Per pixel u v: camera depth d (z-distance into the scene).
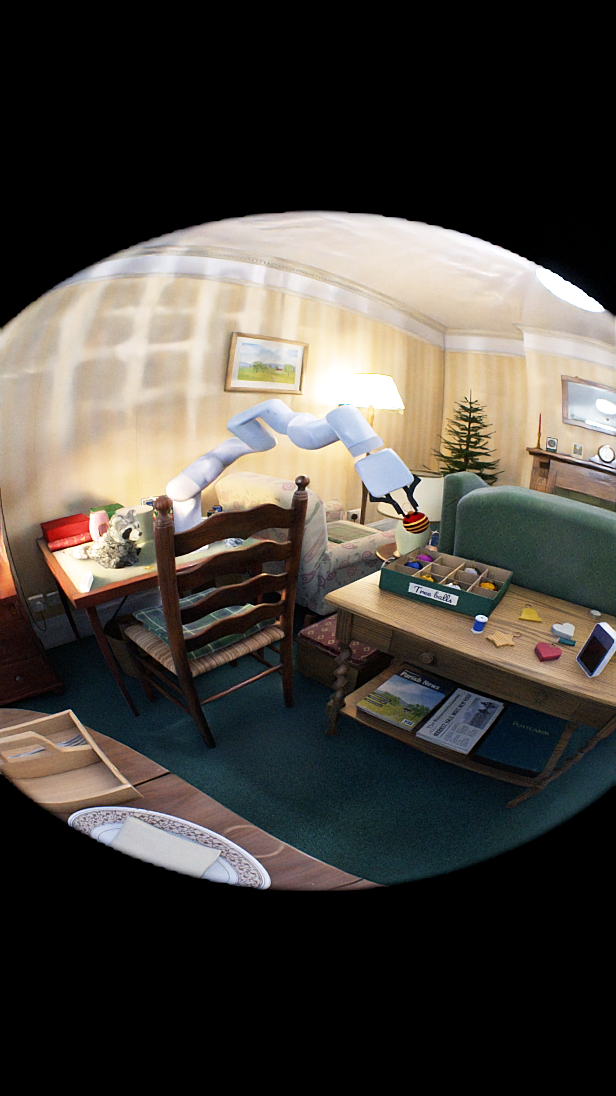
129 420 1.551
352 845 0.688
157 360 1.493
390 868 0.529
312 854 0.642
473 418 2.873
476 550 1.146
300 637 1.482
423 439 3.528
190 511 1.231
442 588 0.901
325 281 1.891
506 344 2.810
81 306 0.969
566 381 2.313
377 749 1.170
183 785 0.377
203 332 1.579
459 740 0.951
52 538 1.273
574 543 0.892
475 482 1.263
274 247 1.252
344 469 2.828
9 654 1.014
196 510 1.245
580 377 2.207
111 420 1.481
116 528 1.074
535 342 2.330
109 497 1.637
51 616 1.560
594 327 1.441
